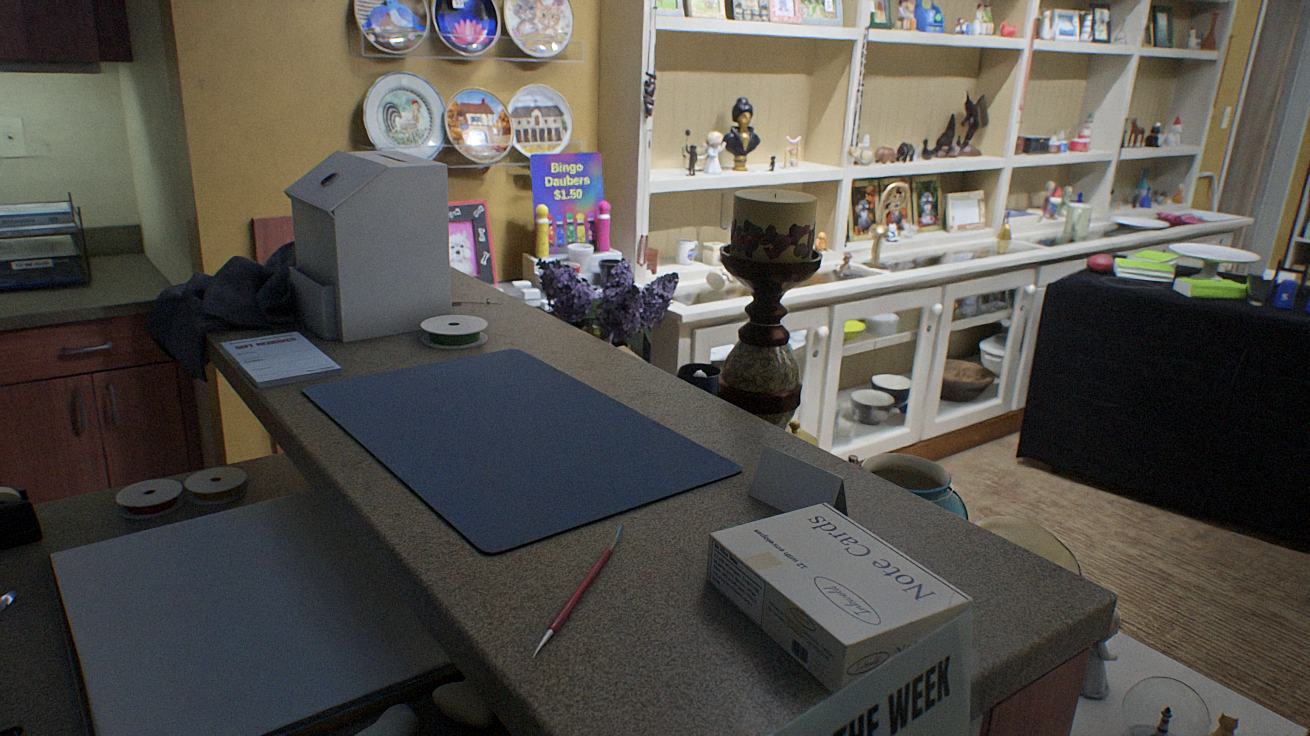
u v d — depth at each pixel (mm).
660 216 2982
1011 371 3682
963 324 3461
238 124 2180
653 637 661
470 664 654
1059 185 4313
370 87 2304
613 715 583
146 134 2573
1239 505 3049
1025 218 3866
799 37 3111
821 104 3184
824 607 631
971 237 3678
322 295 1232
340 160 1303
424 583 714
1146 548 2965
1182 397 3088
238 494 1465
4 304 2371
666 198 2976
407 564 739
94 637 1081
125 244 2919
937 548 796
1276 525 2992
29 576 1231
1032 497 3274
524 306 1453
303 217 1289
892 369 3958
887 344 3221
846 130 3099
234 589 1184
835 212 3213
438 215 1282
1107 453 3290
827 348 2991
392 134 2375
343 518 858
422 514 814
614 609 691
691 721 581
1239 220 4455
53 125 2735
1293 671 2391
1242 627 2569
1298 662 2428
